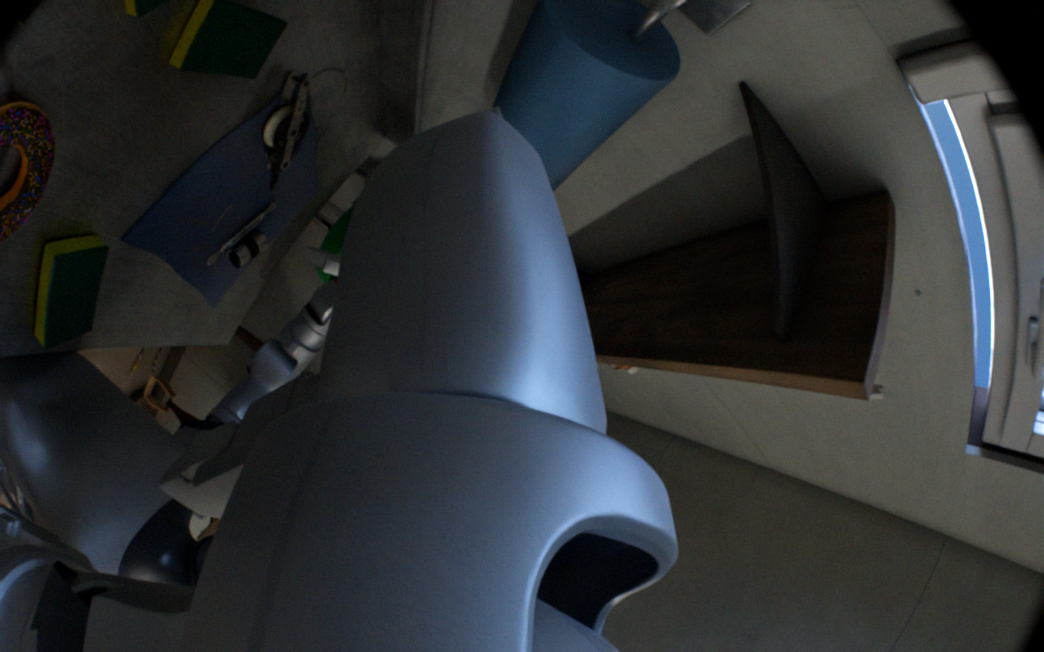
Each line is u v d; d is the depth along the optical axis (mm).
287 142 352
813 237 218
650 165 373
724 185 319
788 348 213
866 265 164
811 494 773
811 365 187
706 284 356
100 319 244
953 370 182
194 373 1625
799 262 213
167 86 150
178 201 274
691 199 377
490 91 407
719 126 254
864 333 152
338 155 547
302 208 577
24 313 123
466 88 424
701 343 312
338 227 770
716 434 1091
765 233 299
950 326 162
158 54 113
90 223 166
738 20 136
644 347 400
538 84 204
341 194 1409
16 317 113
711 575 921
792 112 179
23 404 129
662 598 1017
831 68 112
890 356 281
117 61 82
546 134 254
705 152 297
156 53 111
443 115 520
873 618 389
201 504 78
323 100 381
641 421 1727
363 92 446
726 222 366
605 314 555
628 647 979
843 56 93
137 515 200
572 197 547
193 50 130
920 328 209
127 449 220
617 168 417
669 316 390
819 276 209
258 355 451
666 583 1047
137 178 194
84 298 185
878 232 157
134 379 1323
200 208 320
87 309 196
